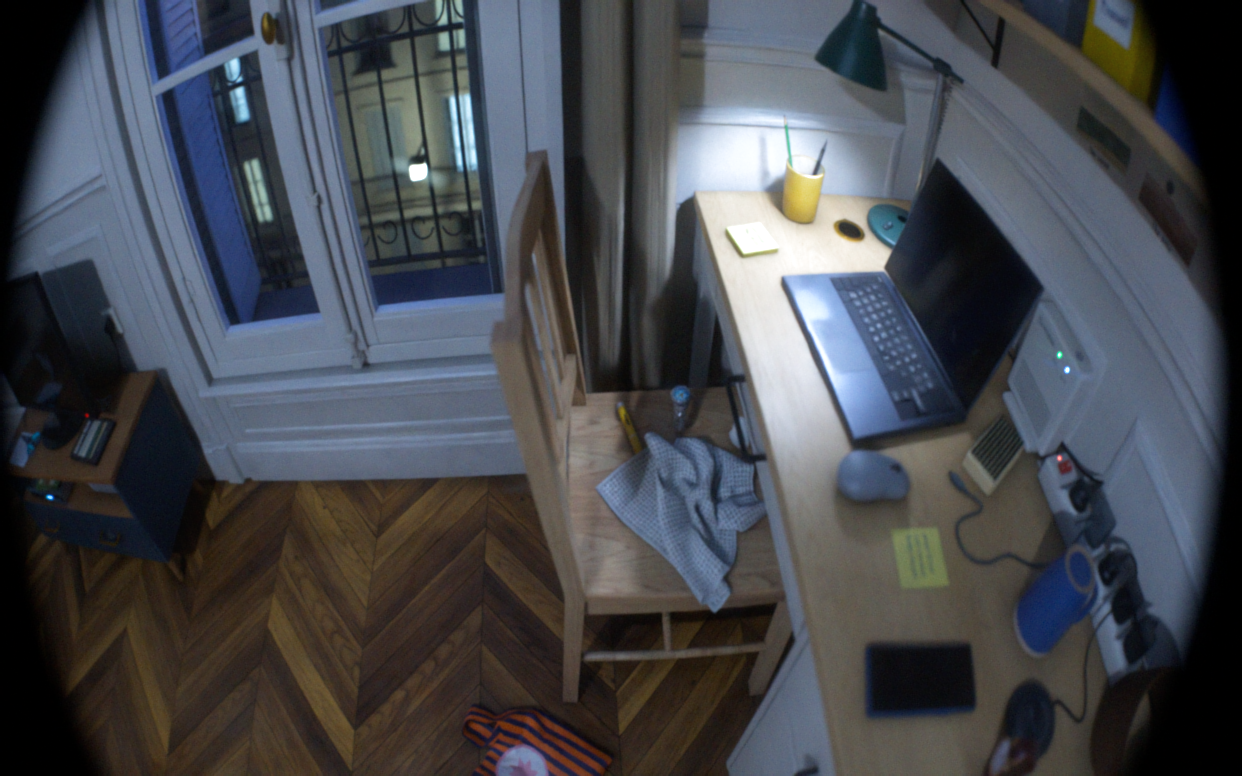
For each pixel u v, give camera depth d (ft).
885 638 1.903
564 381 3.535
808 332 2.891
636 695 4.172
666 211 3.495
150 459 4.003
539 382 2.790
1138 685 1.246
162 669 3.804
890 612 1.968
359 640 4.351
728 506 3.333
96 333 3.911
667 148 3.233
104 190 3.105
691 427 3.839
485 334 4.671
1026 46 2.411
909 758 1.593
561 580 2.984
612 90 2.993
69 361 3.030
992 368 2.354
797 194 3.495
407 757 3.758
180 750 3.351
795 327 2.981
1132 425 1.912
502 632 4.490
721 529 3.333
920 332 2.879
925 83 3.387
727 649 3.696
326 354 4.619
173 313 3.970
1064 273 2.445
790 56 3.310
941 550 2.116
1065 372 2.116
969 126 3.221
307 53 3.075
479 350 4.757
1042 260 2.631
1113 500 2.035
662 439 3.534
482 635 4.465
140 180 3.260
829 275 3.201
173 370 4.375
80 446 3.445
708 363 4.570
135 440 3.774
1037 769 1.431
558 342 3.452
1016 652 1.771
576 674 3.774
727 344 3.463
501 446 5.246
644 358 4.176
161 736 3.371
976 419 2.566
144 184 3.298
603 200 3.420
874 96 3.501
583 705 4.118
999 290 2.333
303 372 4.672
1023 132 2.639
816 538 2.198
